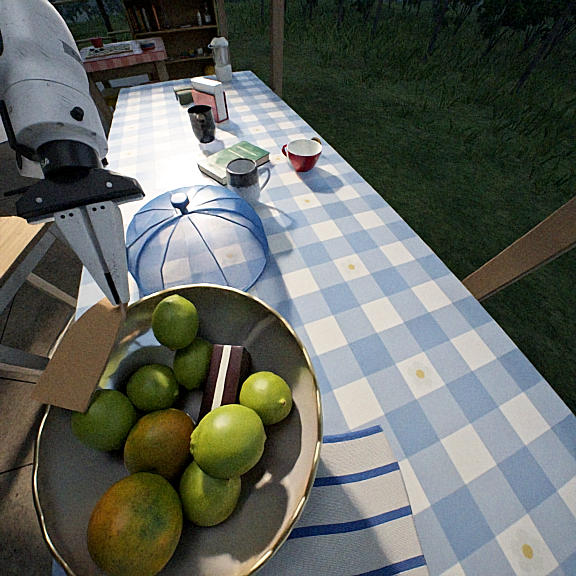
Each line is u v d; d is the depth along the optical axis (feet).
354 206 1.858
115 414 0.709
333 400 1.076
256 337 1.025
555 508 0.816
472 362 1.159
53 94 0.651
